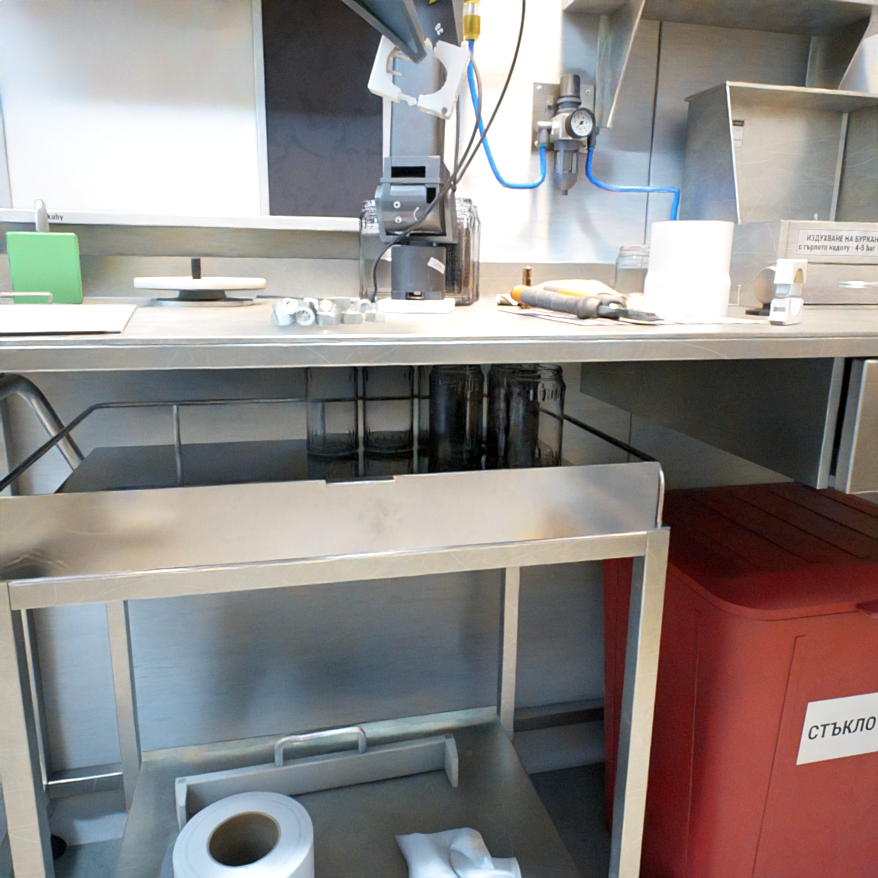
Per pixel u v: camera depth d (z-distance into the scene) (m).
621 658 1.119
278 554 0.623
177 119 0.959
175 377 1.081
